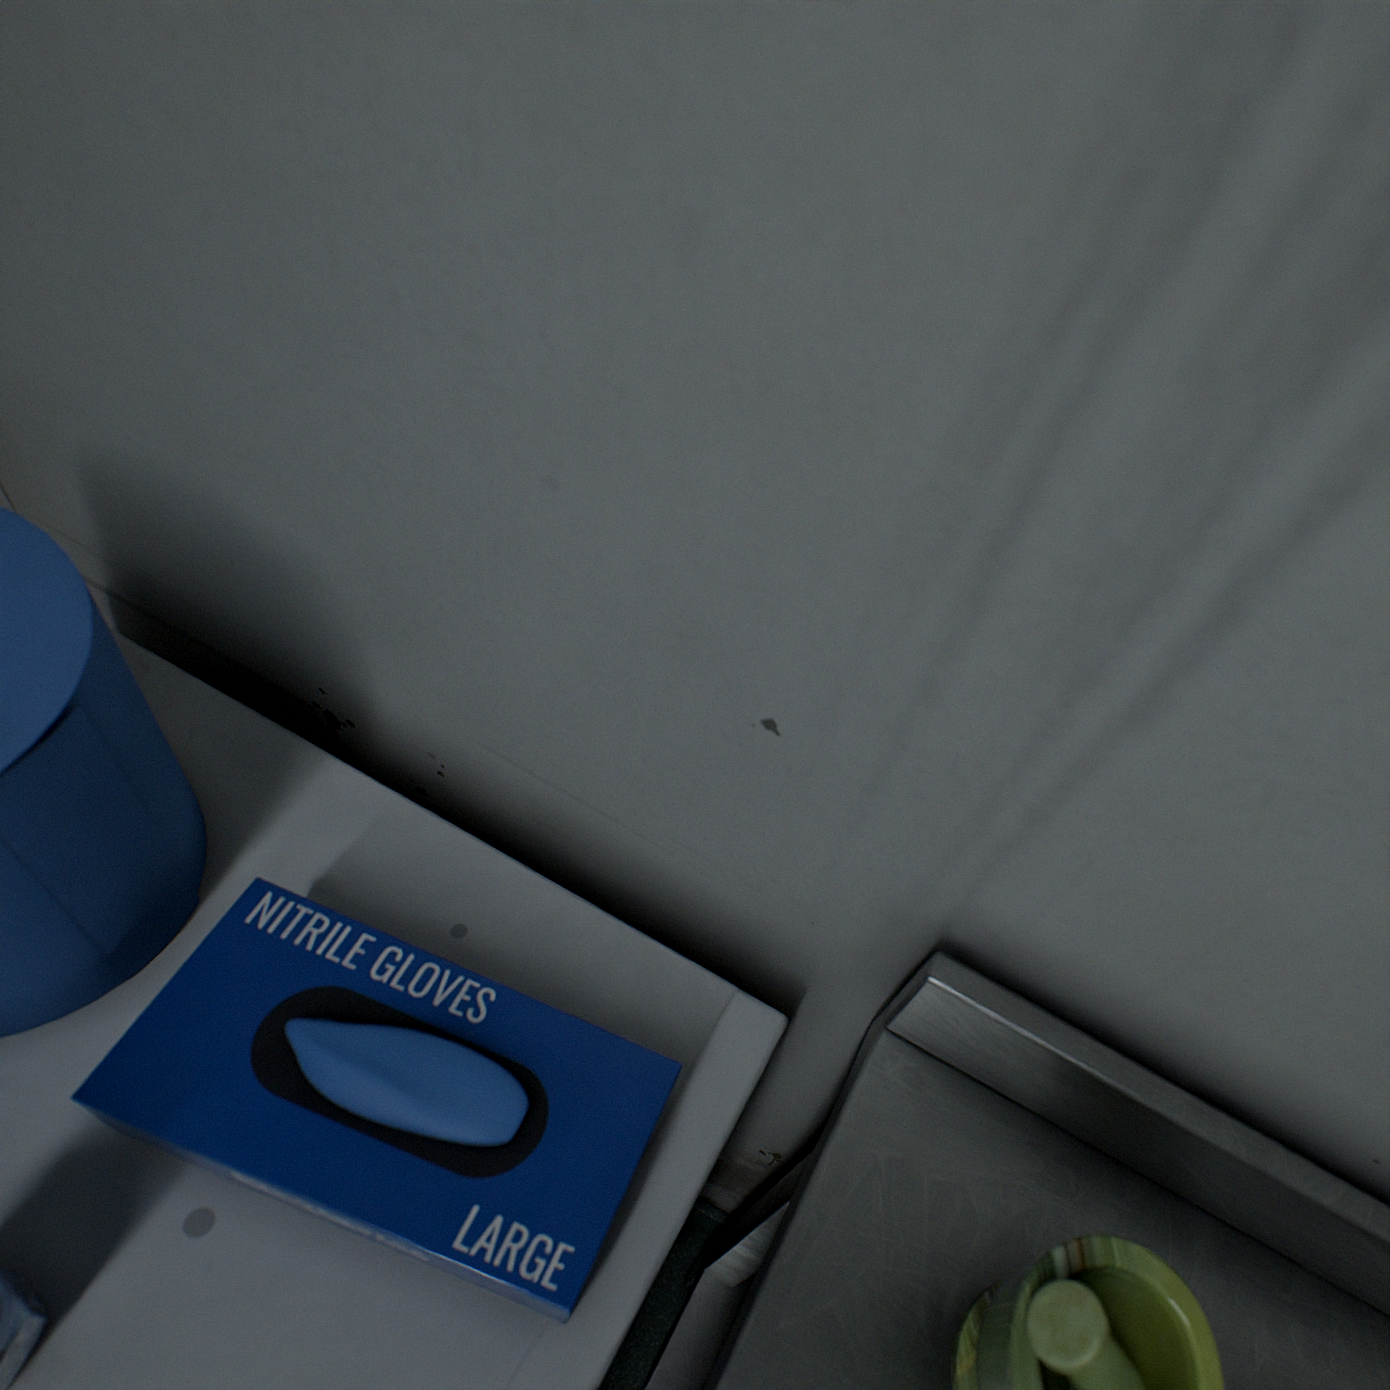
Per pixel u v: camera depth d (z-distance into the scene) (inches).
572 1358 19.00
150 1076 17.42
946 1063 22.35
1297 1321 21.39
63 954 18.31
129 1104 17.10
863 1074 21.68
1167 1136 20.34
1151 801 15.70
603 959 23.43
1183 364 10.73
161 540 23.35
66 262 17.48
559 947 23.29
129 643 24.44
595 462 15.52
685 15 10.33
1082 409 11.57
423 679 22.82
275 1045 18.23
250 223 14.98
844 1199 20.13
